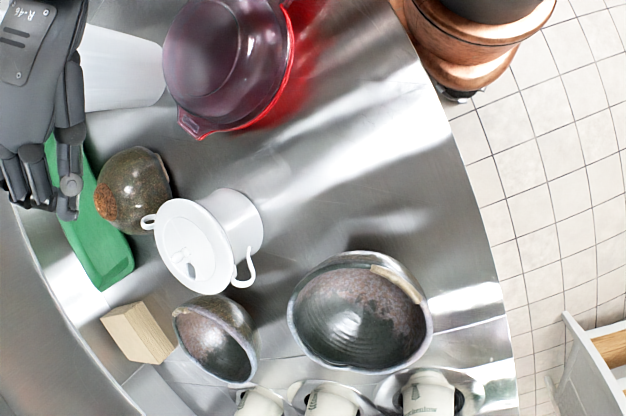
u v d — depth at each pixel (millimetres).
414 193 219
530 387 1249
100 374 432
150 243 351
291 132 232
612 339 764
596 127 762
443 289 241
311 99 217
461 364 265
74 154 103
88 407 369
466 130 950
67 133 94
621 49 601
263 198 264
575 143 817
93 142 326
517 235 1017
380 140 212
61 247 433
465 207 210
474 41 473
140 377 490
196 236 210
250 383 399
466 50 543
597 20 603
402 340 222
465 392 275
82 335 412
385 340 236
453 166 202
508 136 905
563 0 633
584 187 855
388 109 202
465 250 222
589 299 981
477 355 255
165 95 258
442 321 253
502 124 898
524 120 864
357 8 180
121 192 245
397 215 230
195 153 271
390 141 210
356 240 250
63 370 360
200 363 301
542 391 1233
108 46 166
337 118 216
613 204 822
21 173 87
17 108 65
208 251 211
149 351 395
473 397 275
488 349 248
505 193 980
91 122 314
